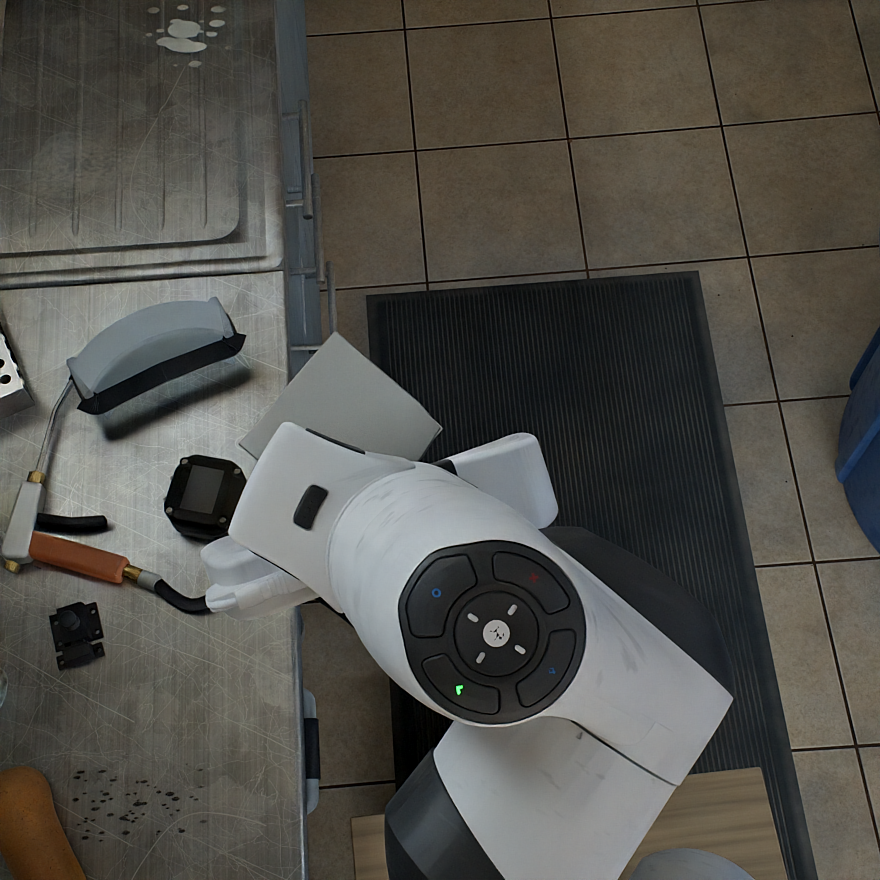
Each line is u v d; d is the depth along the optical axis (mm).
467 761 529
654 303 2286
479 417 2197
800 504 2129
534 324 2271
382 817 1159
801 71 2499
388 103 2484
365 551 516
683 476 2146
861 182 2391
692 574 2076
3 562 1174
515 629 464
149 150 1372
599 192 2392
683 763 529
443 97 2488
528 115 2467
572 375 2230
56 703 1119
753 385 2220
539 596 463
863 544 2098
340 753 1967
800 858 1895
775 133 2440
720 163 2414
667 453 2165
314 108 2481
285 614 1149
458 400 2212
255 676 1126
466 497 511
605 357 2244
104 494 1200
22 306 1286
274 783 1088
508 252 2340
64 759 1100
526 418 2196
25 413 1236
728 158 2420
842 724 1978
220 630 1144
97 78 1412
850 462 2041
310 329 1885
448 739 549
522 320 2275
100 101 1399
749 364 2237
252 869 1060
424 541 476
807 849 1902
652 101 2476
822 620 2045
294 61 2017
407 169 2419
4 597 1160
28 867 1016
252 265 1302
